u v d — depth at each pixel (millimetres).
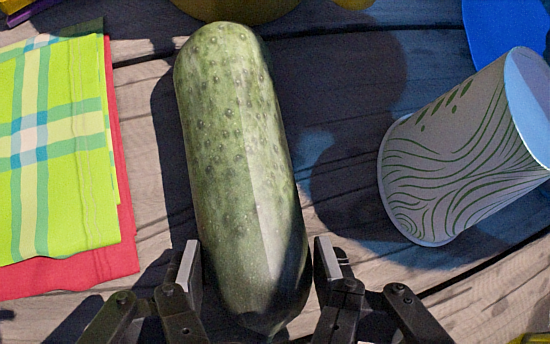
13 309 175
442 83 258
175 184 210
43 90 195
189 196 210
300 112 232
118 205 194
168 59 228
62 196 183
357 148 233
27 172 183
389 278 216
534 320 225
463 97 158
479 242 232
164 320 115
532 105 137
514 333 220
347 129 235
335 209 221
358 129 236
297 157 225
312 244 214
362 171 230
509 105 127
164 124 217
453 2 283
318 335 109
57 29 218
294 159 225
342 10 257
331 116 235
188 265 157
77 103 197
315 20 251
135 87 220
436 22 275
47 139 189
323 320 115
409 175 199
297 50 243
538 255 238
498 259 241
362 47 252
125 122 214
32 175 183
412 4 272
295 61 241
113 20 228
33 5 212
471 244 231
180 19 235
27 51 206
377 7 264
